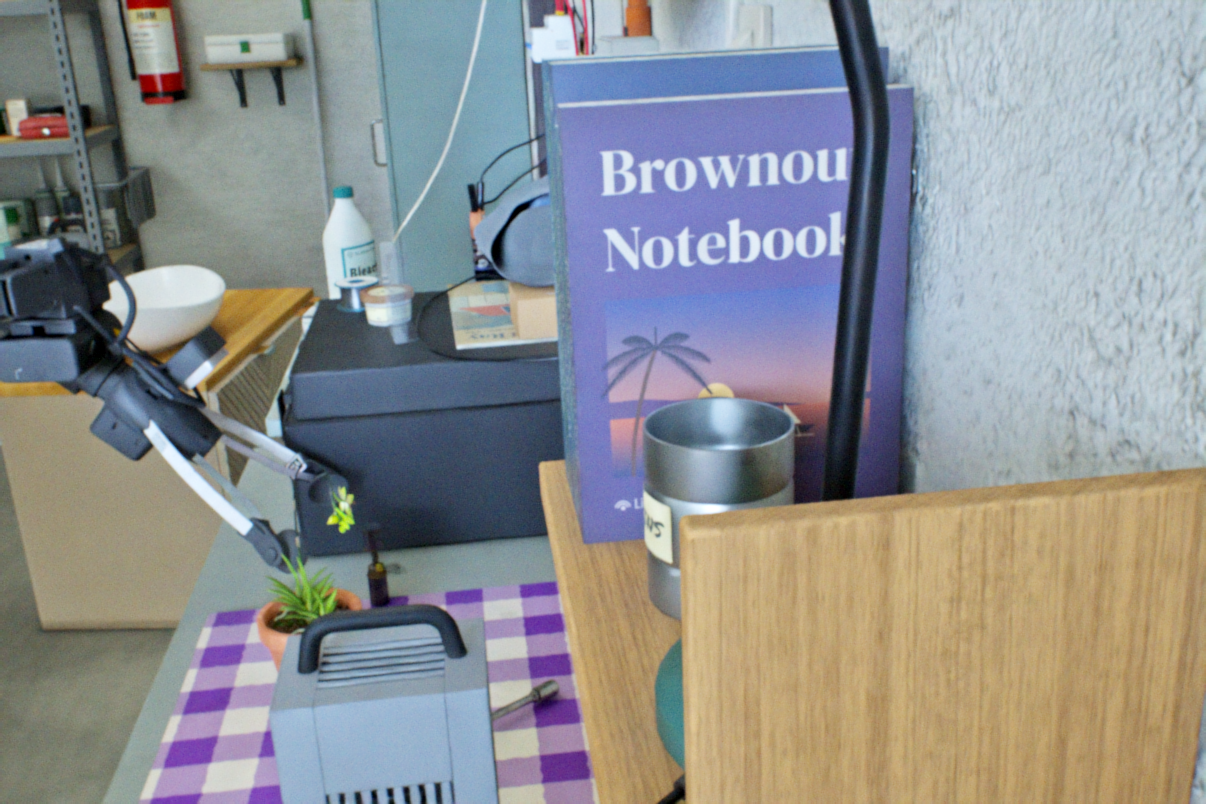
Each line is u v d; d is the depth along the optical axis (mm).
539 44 1781
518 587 1161
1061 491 312
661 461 457
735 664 313
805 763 326
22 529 2577
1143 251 353
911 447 558
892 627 315
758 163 497
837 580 308
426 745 613
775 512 307
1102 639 325
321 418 1204
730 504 452
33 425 2494
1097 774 339
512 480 1240
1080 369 395
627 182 493
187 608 1153
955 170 482
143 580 2604
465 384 1211
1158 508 313
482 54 3207
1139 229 354
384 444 1209
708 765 322
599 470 533
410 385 1204
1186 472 320
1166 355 345
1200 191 323
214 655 1065
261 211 4261
